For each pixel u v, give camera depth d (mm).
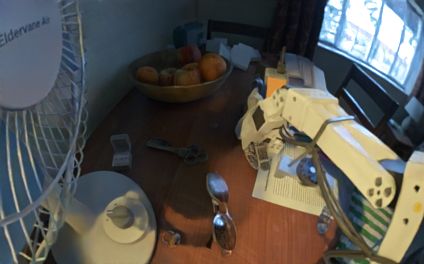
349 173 84
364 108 1227
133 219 189
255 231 220
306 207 244
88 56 306
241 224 229
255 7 961
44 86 58
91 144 327
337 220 76
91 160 296
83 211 161
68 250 145
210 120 400
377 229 167
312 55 939
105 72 386
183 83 369
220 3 994
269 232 218
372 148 89
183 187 273
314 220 225
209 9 1042
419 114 573
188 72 364
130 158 299
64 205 102
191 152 310
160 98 361
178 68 530
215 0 983
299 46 934
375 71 952
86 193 214
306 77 587
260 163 273
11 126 145
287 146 349
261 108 192
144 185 270
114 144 300
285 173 270
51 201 110
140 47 527
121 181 251
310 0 678
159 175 287
